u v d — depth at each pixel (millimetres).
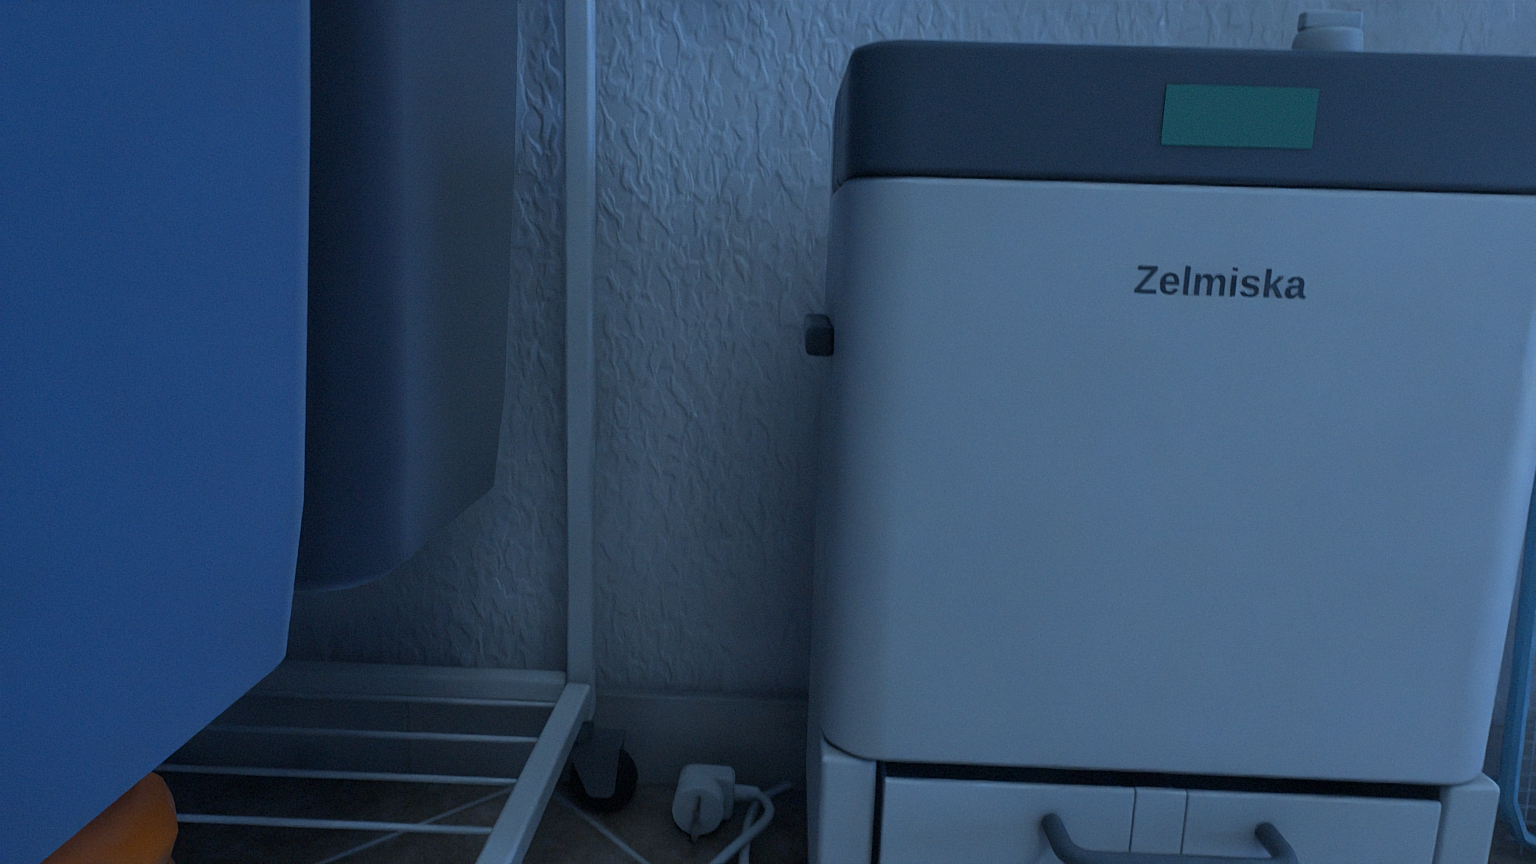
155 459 274
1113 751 463
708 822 701
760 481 732
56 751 246
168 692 292
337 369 426
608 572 748
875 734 466
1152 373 430
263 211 319
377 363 434
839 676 471
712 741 758
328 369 426
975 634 454
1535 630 684
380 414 440
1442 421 431
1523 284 419
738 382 719
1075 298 426
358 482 441
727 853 667
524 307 713
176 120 272
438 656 764
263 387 327
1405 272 420
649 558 745
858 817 477
